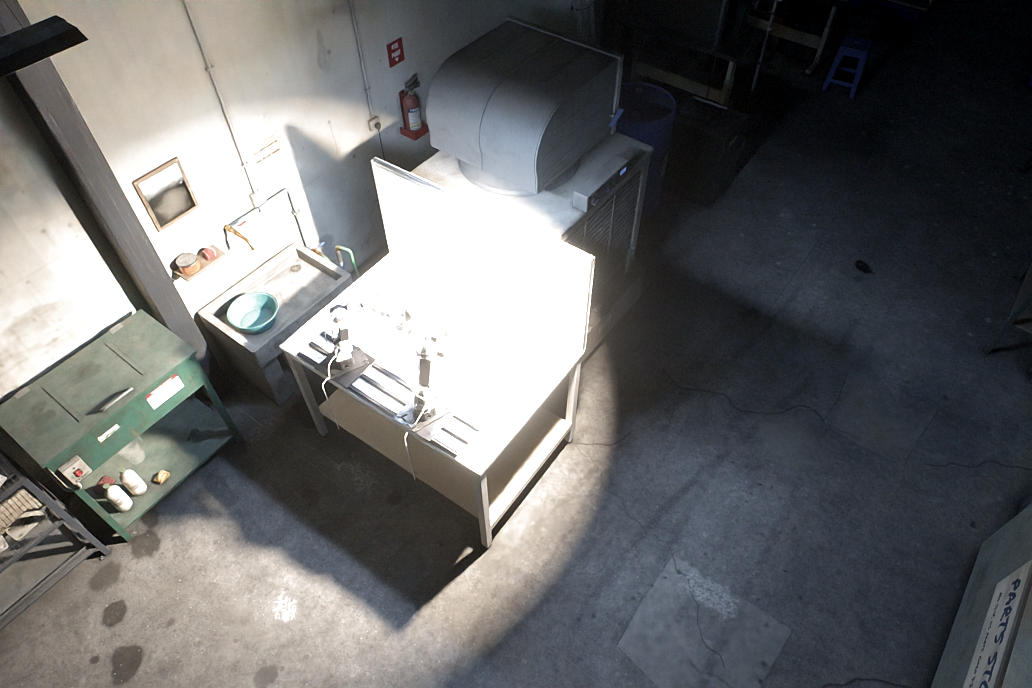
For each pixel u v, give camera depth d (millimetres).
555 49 3793
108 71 3186
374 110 4699
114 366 3603
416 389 3268
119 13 3105
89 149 3137
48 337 3565
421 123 4965
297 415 4494
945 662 3386
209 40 3511
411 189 3656
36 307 3439
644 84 5284
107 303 3751
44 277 3400
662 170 5403
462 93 3664
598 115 3844
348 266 5262
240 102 3830
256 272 4473
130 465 4131
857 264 5344
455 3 4831
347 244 5133
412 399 3458
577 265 3275
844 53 6603
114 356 3645
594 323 4438
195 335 4167
